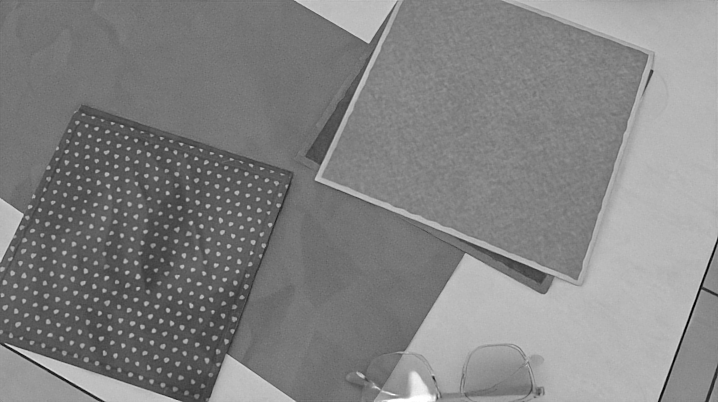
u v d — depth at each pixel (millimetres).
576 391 475
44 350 472
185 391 466
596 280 501
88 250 495
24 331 476
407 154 524
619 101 544
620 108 542
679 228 515
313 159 522
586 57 556
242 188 513
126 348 474
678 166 531
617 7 576
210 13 563
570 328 489
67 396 1073
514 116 537
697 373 1110
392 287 494
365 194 513
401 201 512
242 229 503
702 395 1100
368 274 497
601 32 566
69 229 499
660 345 487
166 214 505
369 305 490
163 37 554
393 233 507
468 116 536
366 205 514
